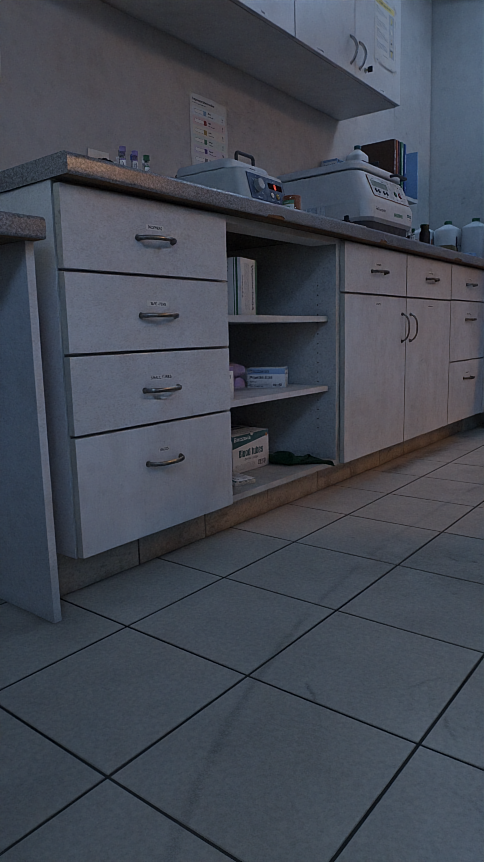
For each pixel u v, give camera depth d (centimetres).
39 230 108.2
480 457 268.9
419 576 141.7
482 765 79.5
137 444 134.4
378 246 219.9
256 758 82.2
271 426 224.4
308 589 136.1
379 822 70.7
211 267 148.5
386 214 224.5
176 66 215.4
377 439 229.3
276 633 116.5
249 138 250.6
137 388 133.0
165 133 214.1
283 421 220.8
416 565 148.3
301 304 209.1
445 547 159.9
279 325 215.9
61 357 119.6
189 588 138.0
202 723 90.0
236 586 138.6
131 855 66.8
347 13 241.4
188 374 145.4
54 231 115.8
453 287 279.1
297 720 90.1
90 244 120.1
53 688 99.6
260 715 91.5
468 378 299.6
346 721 89.6
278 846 67.7
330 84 258.0
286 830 69.9
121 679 101.9
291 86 259.4
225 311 154.0
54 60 177.3
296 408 216.5
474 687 97.1
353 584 138.1
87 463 124.1
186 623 121.3
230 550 161.5
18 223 104.9
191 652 110.6
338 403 207.9
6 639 116.1
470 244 350.3
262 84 254.3
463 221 389.6
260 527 180.0
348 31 243.1
